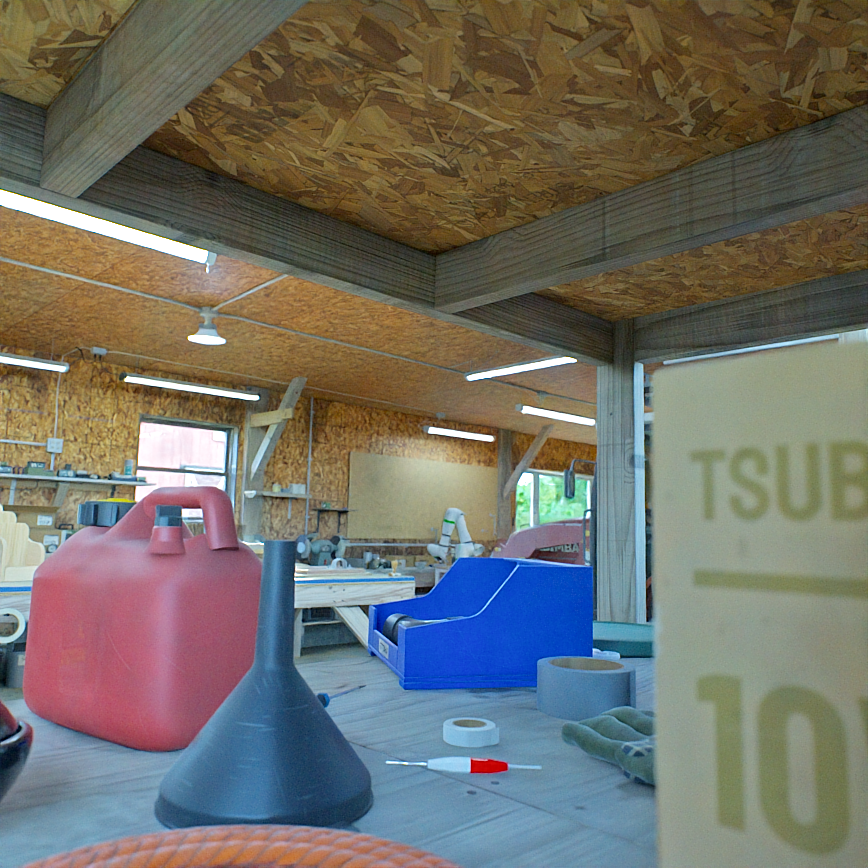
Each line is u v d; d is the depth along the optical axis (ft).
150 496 2.334
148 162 2.864
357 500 27.117
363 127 2.693
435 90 2.456
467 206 3.325
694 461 0.801
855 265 3.915
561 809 1.670
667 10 2.055
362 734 2.240
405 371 21.550
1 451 19.332
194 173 2.994
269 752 1.536
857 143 2.464
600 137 2.720
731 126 2.625
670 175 2.954
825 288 4.104
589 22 2.111
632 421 4.881
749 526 0.752
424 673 2.901
